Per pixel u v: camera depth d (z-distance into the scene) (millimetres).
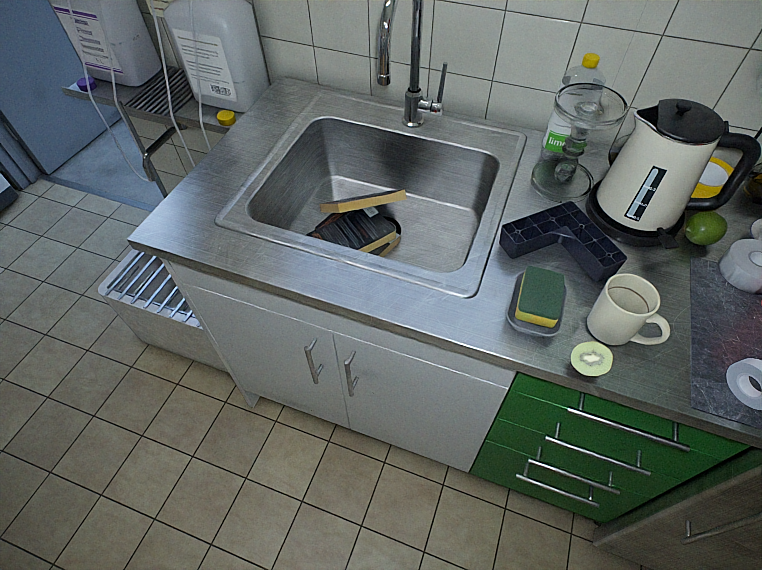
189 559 1395
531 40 990
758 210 965
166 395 1697
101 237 2147
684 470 925
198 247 906
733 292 841
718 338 785
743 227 937
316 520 1456
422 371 996
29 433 1617
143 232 929
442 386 1017
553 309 755
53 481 1525
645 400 724
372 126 1134
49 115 2298
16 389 1712
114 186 2348
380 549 1409
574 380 746
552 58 1002
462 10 993
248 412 1660
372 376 1106
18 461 1562
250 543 1419
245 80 1181
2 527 1447
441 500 1490
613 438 927
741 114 959
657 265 880
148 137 1680
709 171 990
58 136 2371
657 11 877
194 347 1651
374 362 1044
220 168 1042
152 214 959
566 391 856
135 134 1693
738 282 839
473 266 876
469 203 1195
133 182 2366
